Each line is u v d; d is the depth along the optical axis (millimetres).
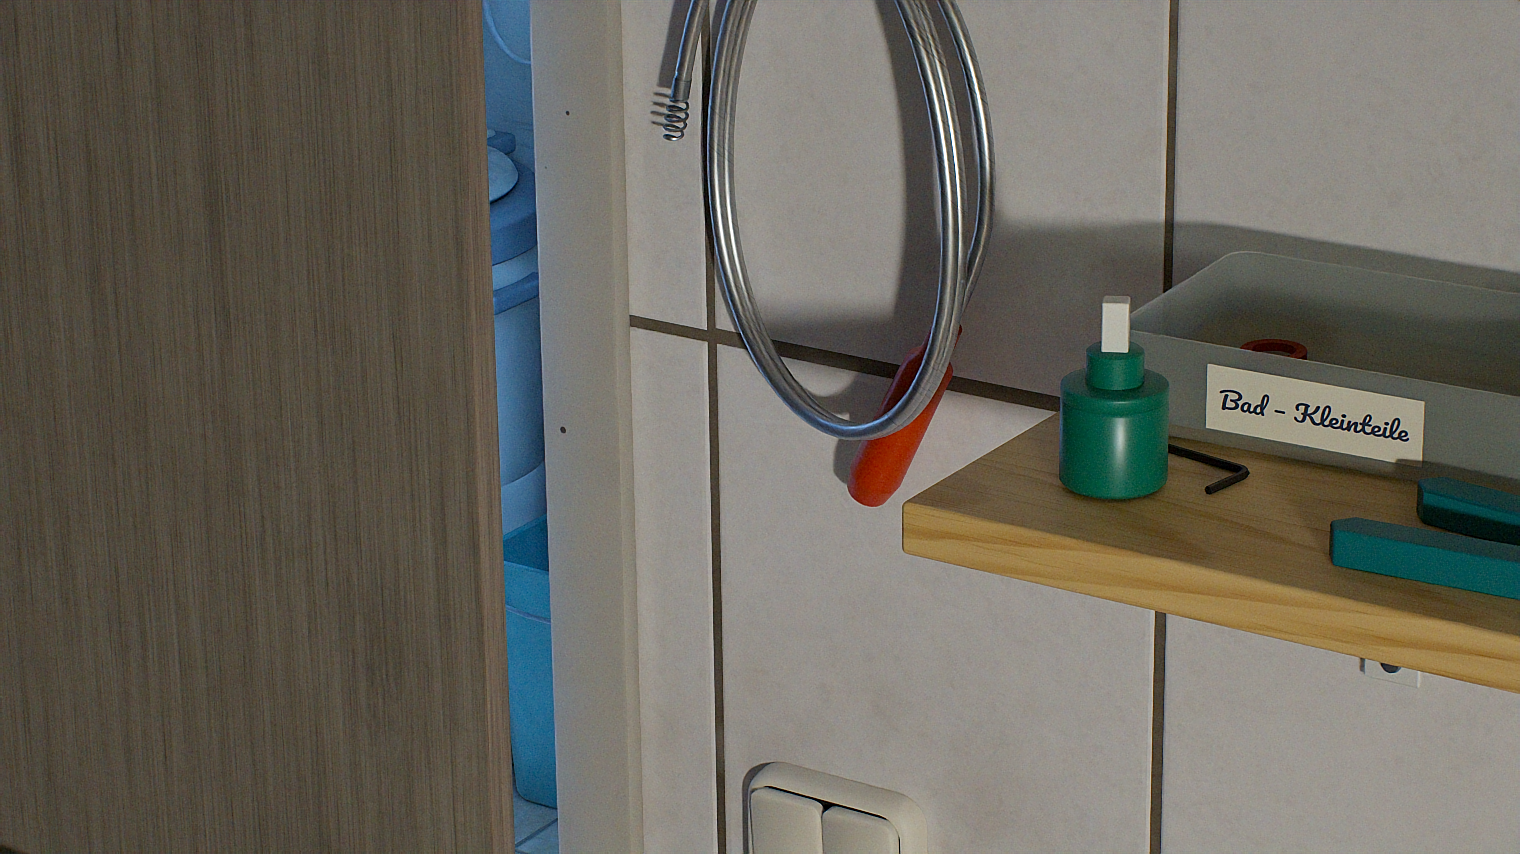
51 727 1737
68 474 1680
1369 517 1217
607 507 1594
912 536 1236
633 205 1555
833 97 1486
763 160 1513
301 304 1561
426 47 1479
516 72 4314
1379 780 1440
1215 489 1237
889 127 1476
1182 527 1211
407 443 1546
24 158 1640
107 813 1730
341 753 1622
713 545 1586
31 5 1610
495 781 1574
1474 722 1411
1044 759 1523
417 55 1483
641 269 1563
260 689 1643
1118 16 1406
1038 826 1534
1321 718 1446
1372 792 1443
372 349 1543
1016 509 1227
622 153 1546
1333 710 1442
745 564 1578
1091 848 1523
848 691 1567
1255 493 1237
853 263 1504
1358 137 1367
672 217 1546
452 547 1547
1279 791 1466
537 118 1555
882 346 1508
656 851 1651
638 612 1617
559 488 1606
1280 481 1247
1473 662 1137
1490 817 1419
